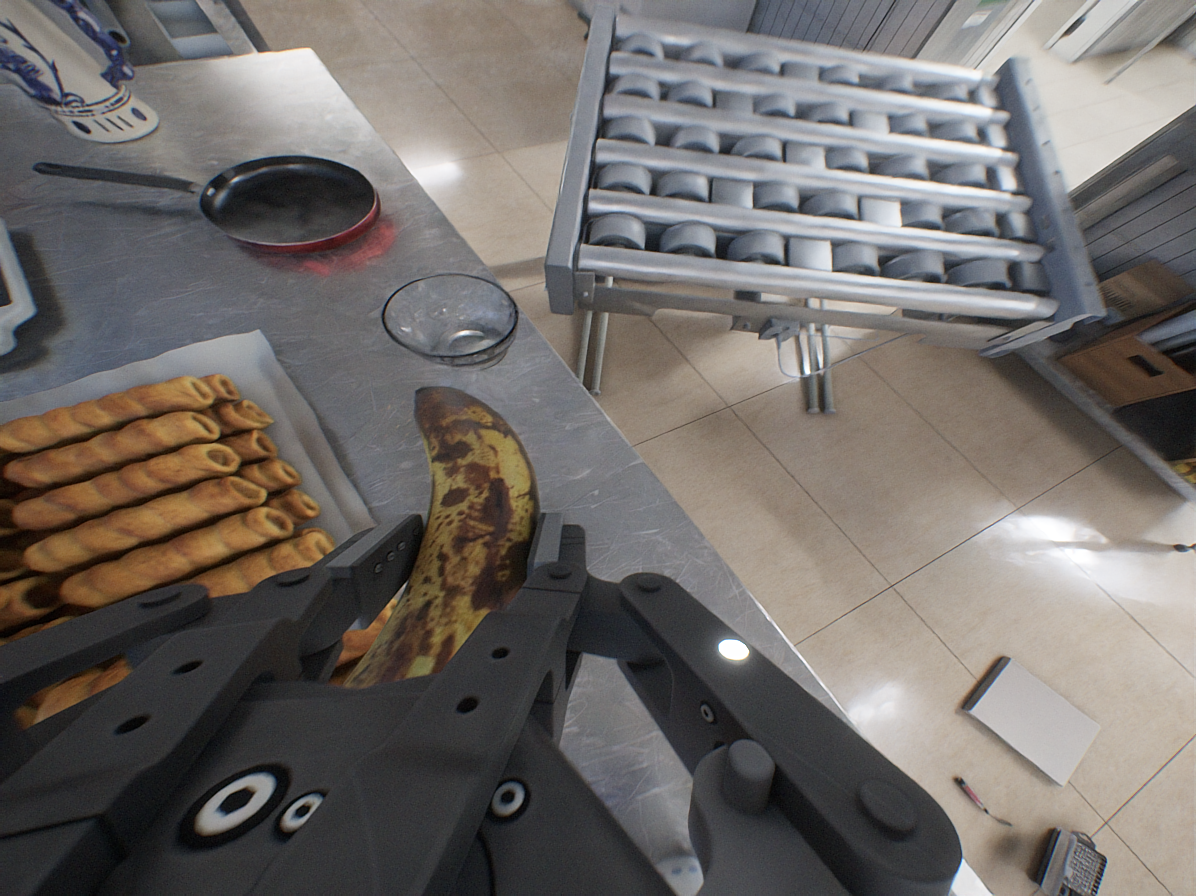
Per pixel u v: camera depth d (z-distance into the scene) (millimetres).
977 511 1386
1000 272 762
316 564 95
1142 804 1114
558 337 1465
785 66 898
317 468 406
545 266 672
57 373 414
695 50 865
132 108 519
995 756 1119
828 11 1807
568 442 445
